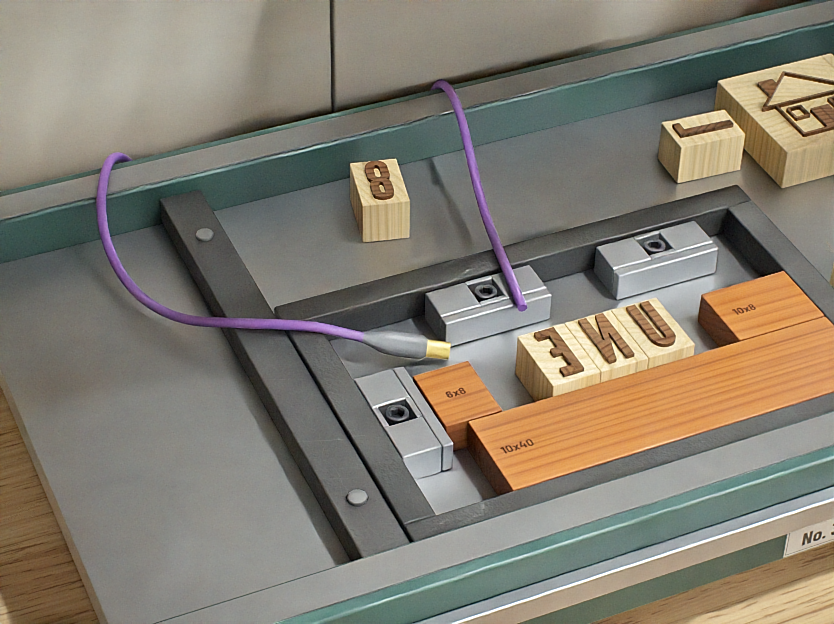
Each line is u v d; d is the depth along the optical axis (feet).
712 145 3.148
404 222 3.036
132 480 2.653
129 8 3.308
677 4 3.797
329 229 3.071
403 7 3.537
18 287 2.954
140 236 3.051
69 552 2.784
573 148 3.243
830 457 2.602
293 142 3.115
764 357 2.779
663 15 3.799
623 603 2.604
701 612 2.717
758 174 3.195
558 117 3.281
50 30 3.272
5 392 2.831
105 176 3.013
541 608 2.498
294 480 2.657
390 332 2.811
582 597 2.520
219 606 2.388
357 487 2.582
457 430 2.679
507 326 2.886
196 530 2.585
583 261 2.986
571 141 3.257
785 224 3.097
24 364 2.825
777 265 2.943
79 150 3.438
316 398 2.710
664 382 2.737
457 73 3.678
